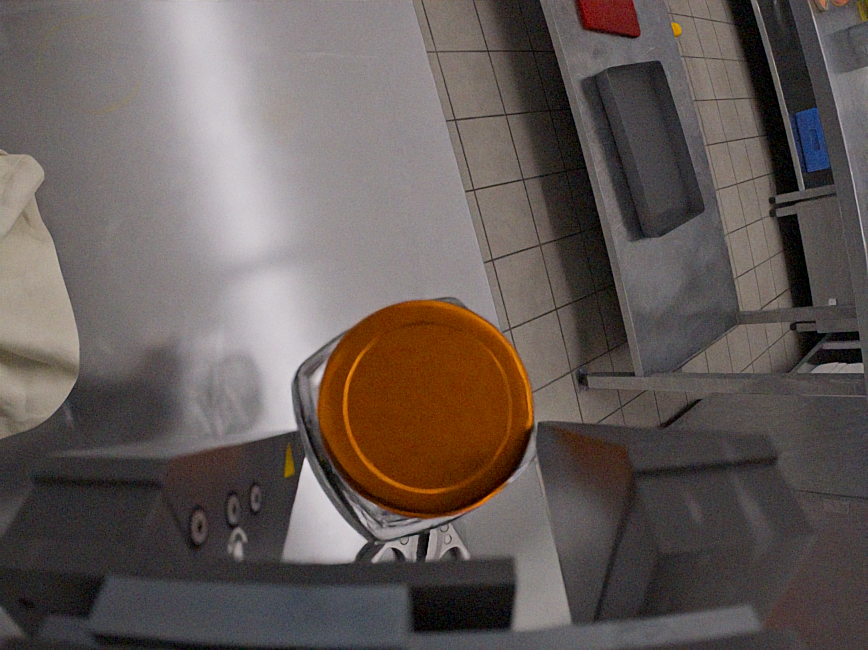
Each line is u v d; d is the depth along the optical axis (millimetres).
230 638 62
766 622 1498
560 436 142
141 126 306
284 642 62
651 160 1712
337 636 62
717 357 2353
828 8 1066
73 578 69
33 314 245
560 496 143
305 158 366
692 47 2437
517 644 66
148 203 307
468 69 1639
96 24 291
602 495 103
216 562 71
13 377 245
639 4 1764
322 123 374
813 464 1455
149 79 309
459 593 69
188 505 95
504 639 67
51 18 276
